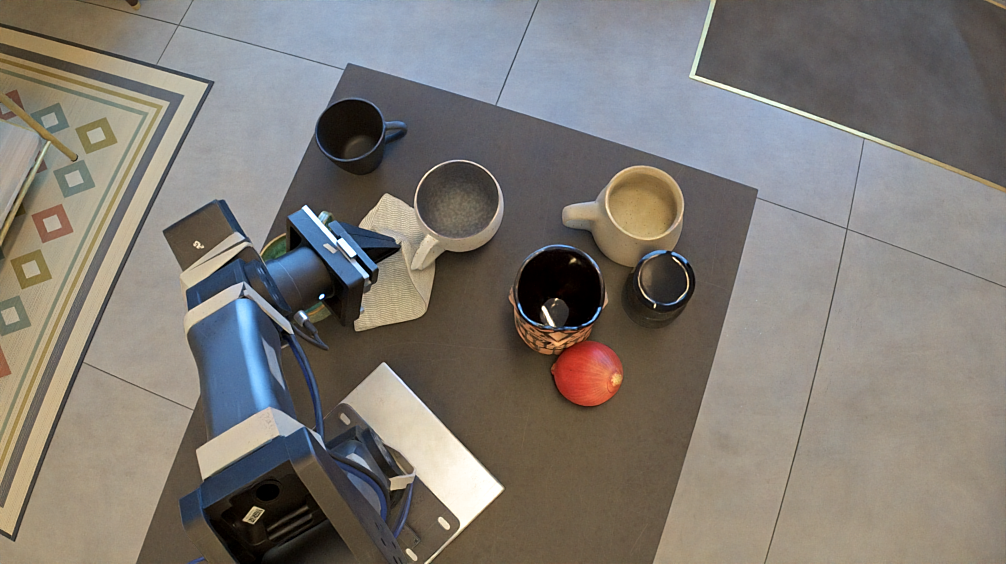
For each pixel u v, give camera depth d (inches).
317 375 33.79
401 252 35.15
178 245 24.93
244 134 71.64
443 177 34.68
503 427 33.21
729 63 73.68
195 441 32.93
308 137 71.51
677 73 73.49
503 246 35.46
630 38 74.56
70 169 70.55
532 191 36.21
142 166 70.57
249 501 16.86
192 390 64.88
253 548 16.76
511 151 36.77
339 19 75.17
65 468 62.79
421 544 30.78
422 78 73.23
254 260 23.65
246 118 72.11
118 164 70.65
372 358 34.02
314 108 72.36
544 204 36.03
